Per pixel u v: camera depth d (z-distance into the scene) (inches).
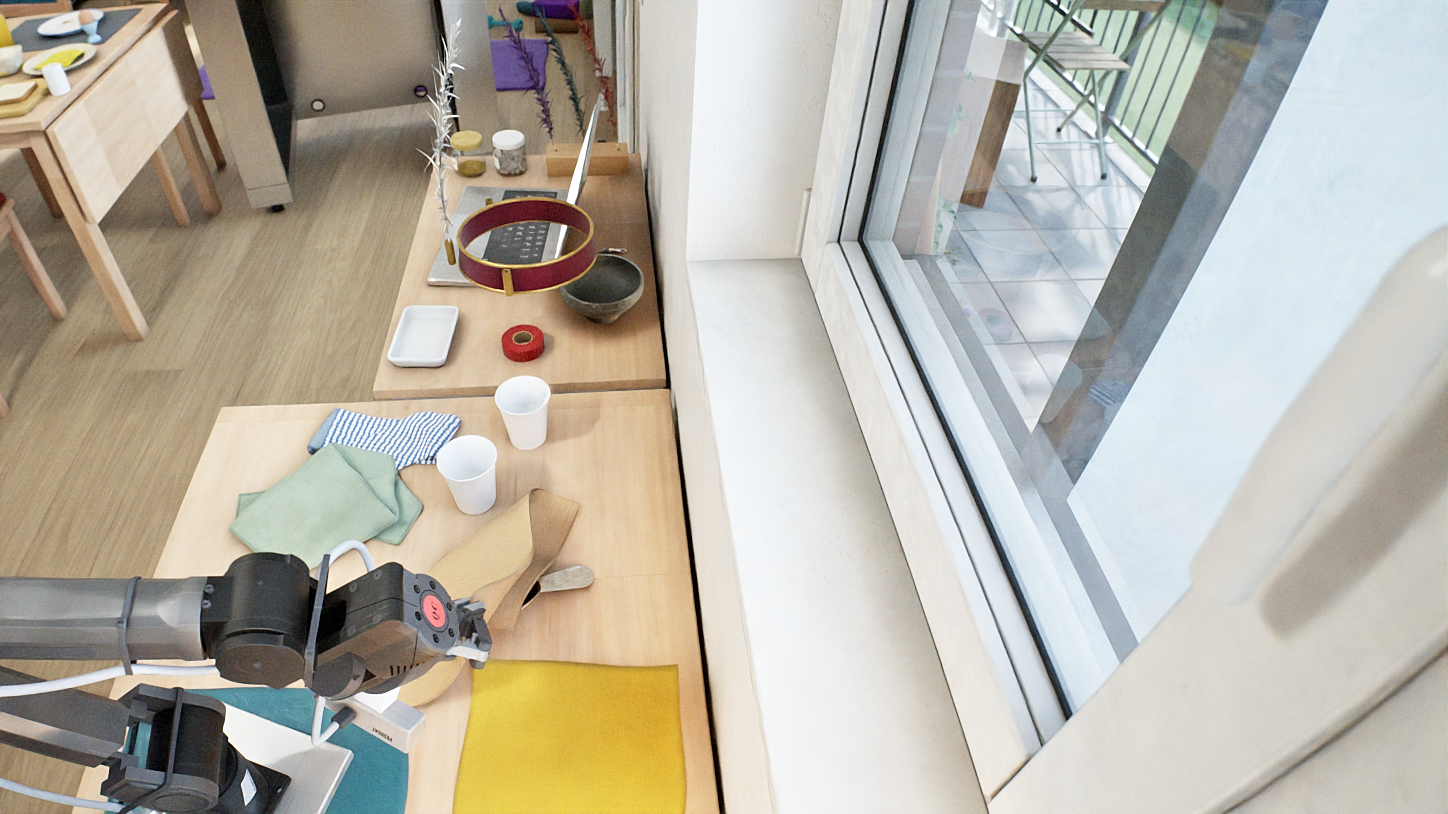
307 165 119.25
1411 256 5.65
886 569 24.69
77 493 72.25
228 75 93.06
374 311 94.12
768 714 21.16
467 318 50.87
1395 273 5.76
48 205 105.82
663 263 50.53
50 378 83.56
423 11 120.04
